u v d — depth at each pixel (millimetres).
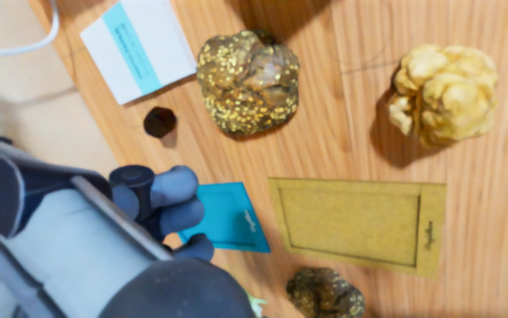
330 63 242
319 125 276
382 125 249
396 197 276
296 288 399
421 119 174
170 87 335
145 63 317
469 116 152
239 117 266
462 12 189
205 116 334
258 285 470
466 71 164
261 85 242
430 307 331
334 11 221
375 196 286
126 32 307
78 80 404
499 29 186
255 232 394
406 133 198
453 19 193
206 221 438
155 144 401
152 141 401
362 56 228
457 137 164
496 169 228
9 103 346
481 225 256
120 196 76
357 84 241
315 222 340
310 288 375
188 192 93
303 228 354
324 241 349
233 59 246
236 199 376
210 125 337
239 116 265
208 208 419
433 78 159
